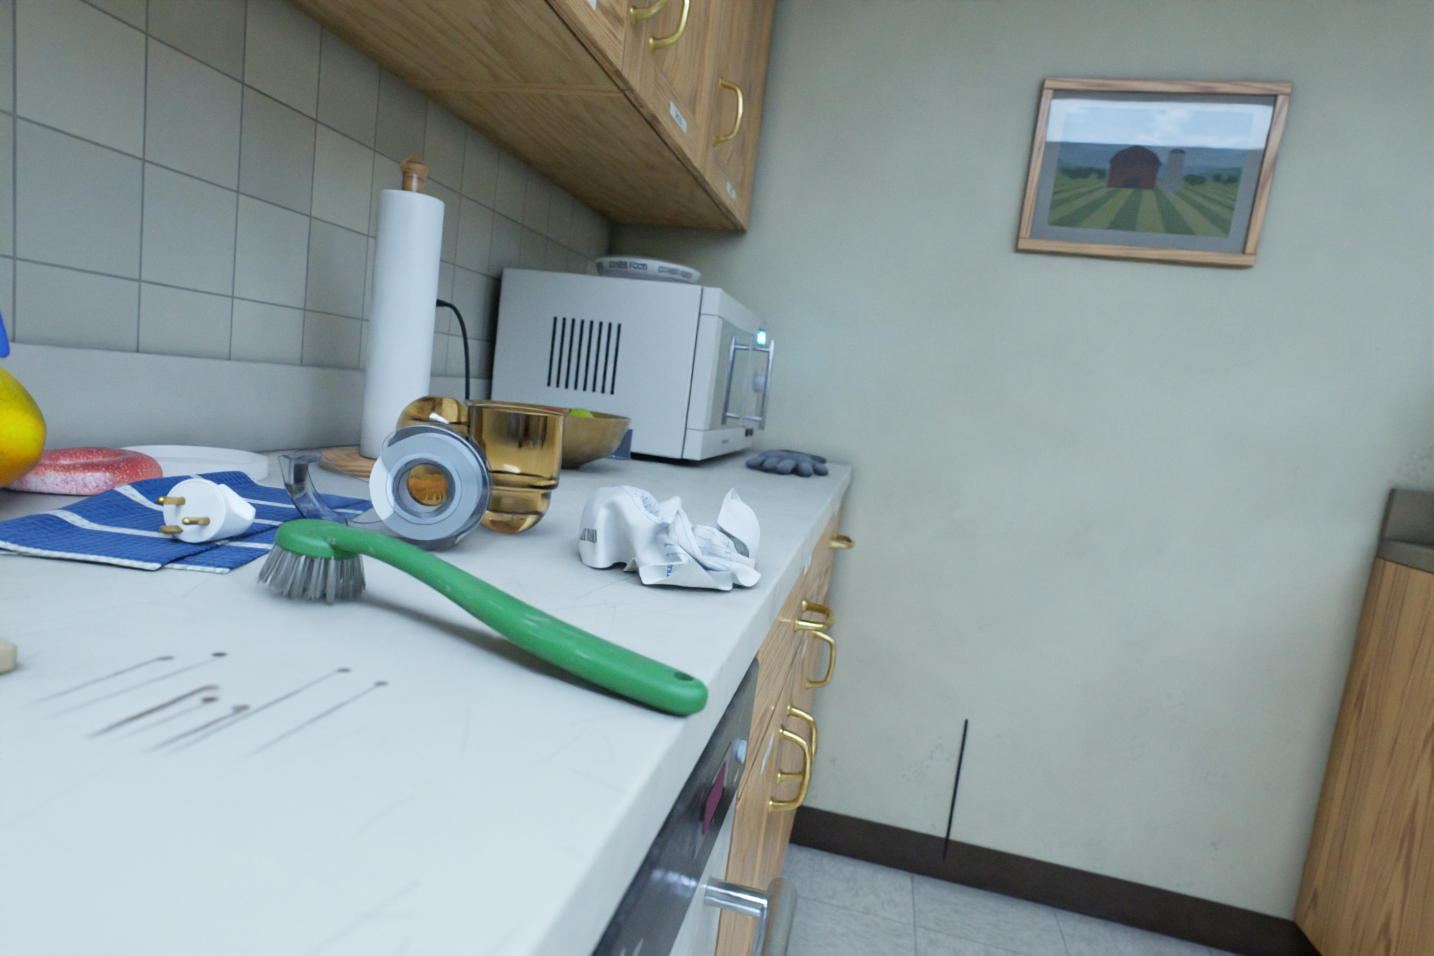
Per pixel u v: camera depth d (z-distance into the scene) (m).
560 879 0.208
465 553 0.546
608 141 1.226
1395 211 1.516
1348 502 1.575
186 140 0.767
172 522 0.470
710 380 1.284
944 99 1.683
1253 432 1.602
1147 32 1.585
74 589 0.381
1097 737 1.723
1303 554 1.601
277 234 0.893
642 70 1.013
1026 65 1.641
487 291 1.361
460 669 0.341
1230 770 1.667
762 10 1.624
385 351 0.835
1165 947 1.684
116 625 0.343
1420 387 1.531
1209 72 1.566
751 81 1.620
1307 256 1.554
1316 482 1.584
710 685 0.366
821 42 1.731
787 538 0.759
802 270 1.784
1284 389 1.583
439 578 0.369
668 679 0.320
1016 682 1.753
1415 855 1.355
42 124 0.643
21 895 0.180
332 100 0.944
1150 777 1.705
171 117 0.749
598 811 0.242
